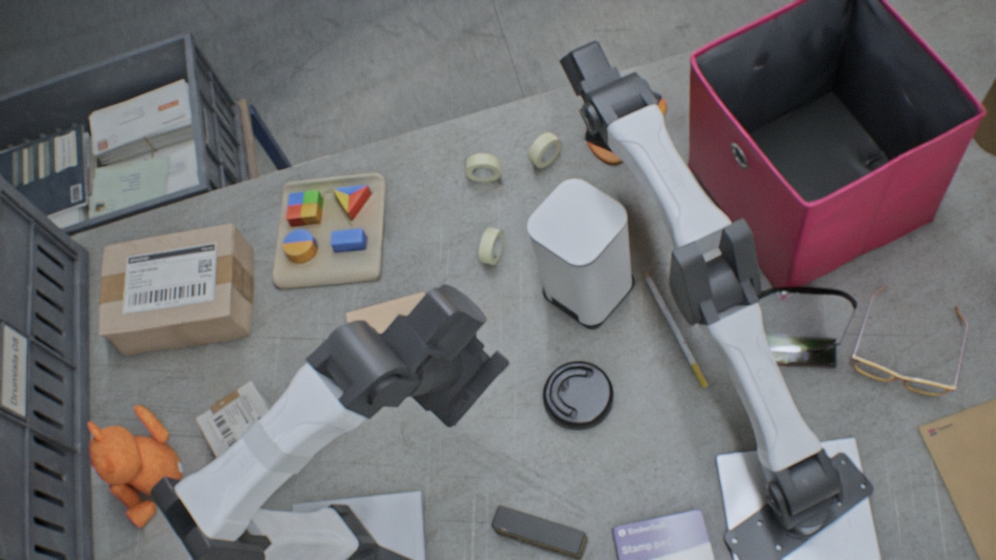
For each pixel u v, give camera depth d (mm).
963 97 1180
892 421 1291
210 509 890
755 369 1121
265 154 2617
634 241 1465
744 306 1134
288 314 1507
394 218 1549
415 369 936
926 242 1389
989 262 1361
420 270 1502
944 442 1263
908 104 1312
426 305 934
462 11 2717
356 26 2757
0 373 1271
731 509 1267
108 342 1539
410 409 1410
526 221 1508
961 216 1397
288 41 2775
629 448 1335
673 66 1586
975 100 1160
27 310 1390
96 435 1292
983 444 1253
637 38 2583
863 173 1440
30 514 1272
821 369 1337
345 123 2617
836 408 1311
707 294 1103
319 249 1525
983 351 1309
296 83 2704
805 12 1293
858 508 1240
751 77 1357
